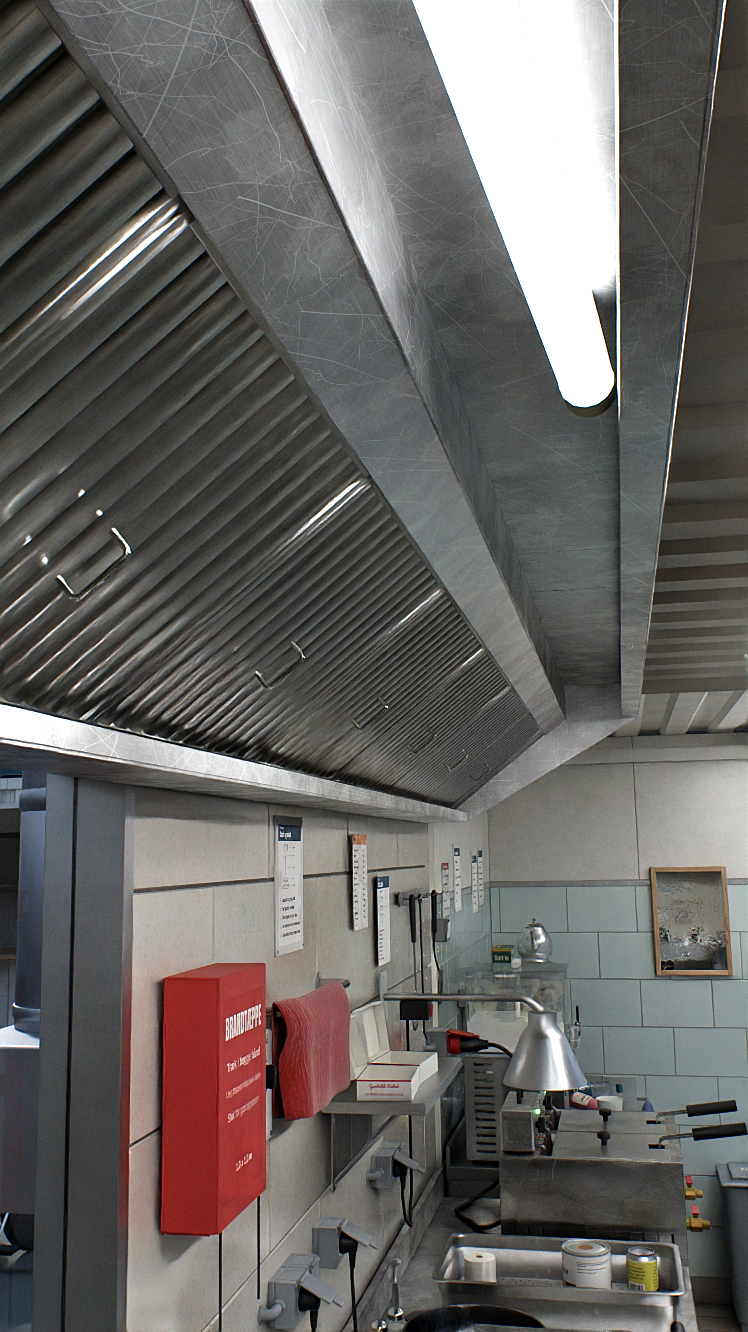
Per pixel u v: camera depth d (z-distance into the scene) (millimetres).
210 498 918
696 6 547
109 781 1364
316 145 656
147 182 599
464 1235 2795
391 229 888
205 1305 1615
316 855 2322
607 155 841
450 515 1319
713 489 1651
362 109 784
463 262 990
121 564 850
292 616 1256
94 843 1429
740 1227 4544
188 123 578
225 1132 1476
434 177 865
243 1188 1533
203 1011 1481
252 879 1919
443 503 1271
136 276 655
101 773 1232
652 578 1709
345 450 1015
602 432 1401
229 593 1094
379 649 1582
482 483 1461
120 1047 1383
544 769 3534
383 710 1780
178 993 1491
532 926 4949
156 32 521
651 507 1350
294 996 2120
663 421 1078
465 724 2493
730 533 1968
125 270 640
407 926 3250
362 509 1156
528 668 2433
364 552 1245
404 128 806
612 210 914
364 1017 2493
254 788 1559
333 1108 2215
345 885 2550
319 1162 2230
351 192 746
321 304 790
